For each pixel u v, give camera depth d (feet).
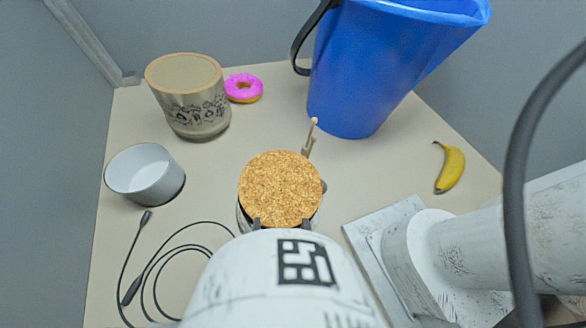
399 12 0.690
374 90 1.042
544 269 0.437
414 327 0.830
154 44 1.453
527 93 1.195
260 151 1.326
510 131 1.320
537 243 0.438
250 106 1.564
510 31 1.190
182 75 1.041
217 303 0.179
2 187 0.628
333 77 1.094
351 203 1.179
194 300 0.202
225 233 1.012
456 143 1.569
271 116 1.525
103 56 1.319
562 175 0.853
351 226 1.052
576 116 1.042
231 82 1.540
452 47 0.851
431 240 0.751
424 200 1.242
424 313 0.754
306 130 1.479
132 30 1.334
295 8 1.613
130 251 0.912
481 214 0.601
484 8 0.817
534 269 0.454
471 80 1.450
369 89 1.042
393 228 0.948
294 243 0.241
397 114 1.697
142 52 1.466
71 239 0.819
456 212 1.217
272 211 0.444
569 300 1.594
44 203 0.750
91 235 0.926
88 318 0.774
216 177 1.185
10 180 0.656
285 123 1.498
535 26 1.091
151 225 0.996
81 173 0.972
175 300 0.837
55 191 0.809
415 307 0.798
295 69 1.399
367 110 1.179
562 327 0.646
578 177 0.416
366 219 1.082
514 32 1.175
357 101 1.130
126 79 1.500
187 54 1.151
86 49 1.253
